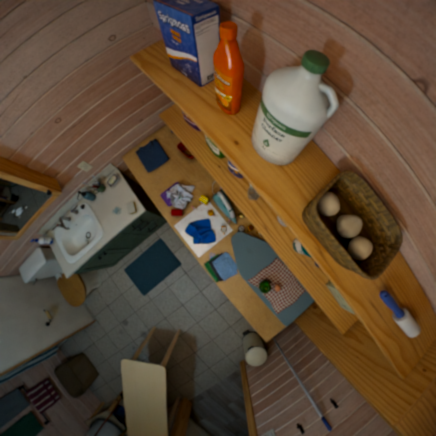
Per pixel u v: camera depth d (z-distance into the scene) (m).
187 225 1.300
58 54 0.528
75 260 1.311
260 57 0.427
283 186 0.480
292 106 0.279
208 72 0.493
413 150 0.269
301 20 0.265
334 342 0.786
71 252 1.368
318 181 0.483
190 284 2.111
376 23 0.176
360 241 0.397
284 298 1.140
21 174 0.748
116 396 1.845
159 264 2.142
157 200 1.332
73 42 0.532
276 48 0.366
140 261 2.147
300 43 0.310
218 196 1.257
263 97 0.325
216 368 1.942
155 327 2.014
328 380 1.031
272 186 0.480
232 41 0.301
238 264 1.178
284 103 0.283
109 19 0.548
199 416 1.817
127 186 1.418
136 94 1.017
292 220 0.466
